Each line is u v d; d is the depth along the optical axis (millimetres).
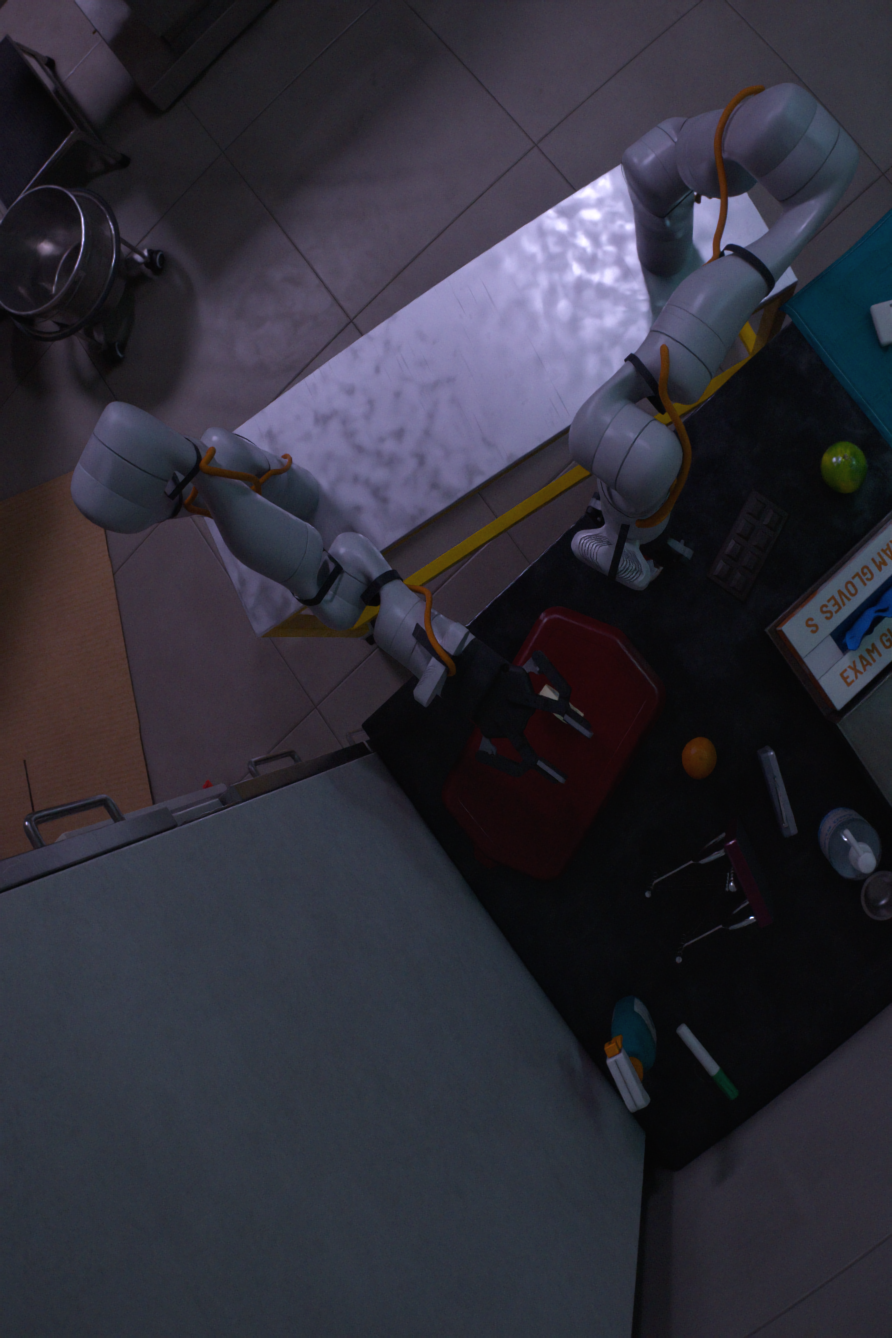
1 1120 476
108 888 697
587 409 849
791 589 1308
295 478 1520
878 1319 763
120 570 2448
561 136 2182
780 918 1321
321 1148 715
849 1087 1186
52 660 2493
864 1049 1241
